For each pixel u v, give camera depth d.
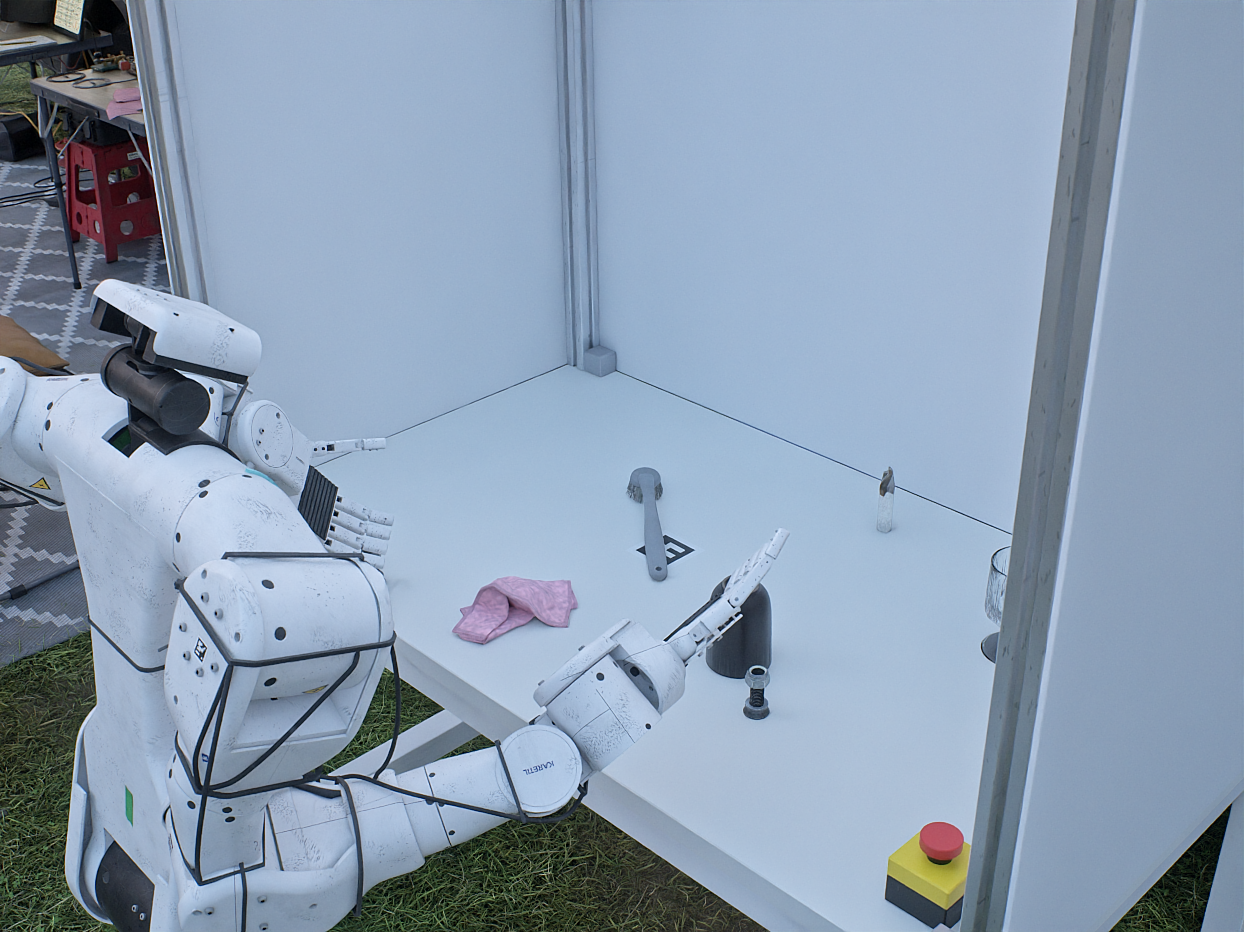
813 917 1.400
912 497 2.081
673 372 2.368
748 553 1.958
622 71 2.218
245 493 1.160
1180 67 0.923
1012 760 1.149
